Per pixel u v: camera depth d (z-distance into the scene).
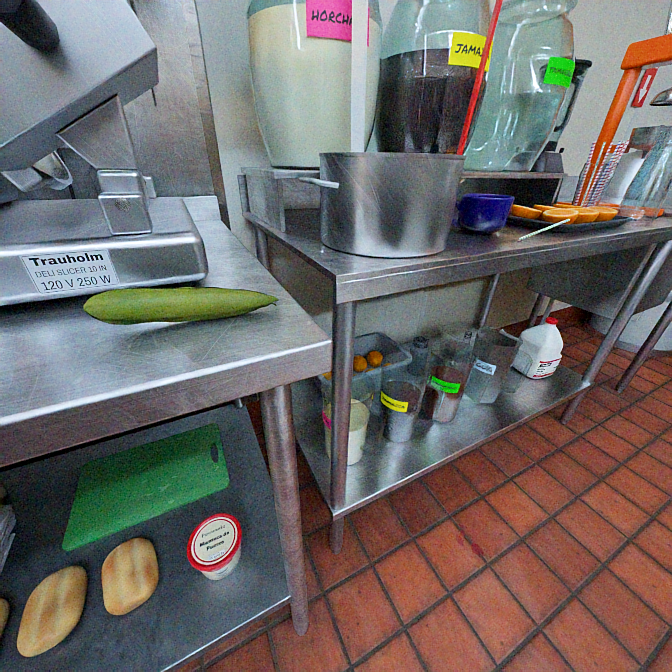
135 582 0.611
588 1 1.112
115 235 0.317
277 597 0.626
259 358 0.257
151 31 0.658
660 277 1.187
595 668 0.718
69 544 0.694
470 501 1.069
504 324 1.913
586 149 1.489
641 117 1.567
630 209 0.906
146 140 0.737
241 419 1.054
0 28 0.216
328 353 0.289
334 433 0.640
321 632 0.763
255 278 0.427
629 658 0.734
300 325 0.307
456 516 1.022
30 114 0.241
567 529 0.993
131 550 0.660
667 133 0.832
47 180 0.460
